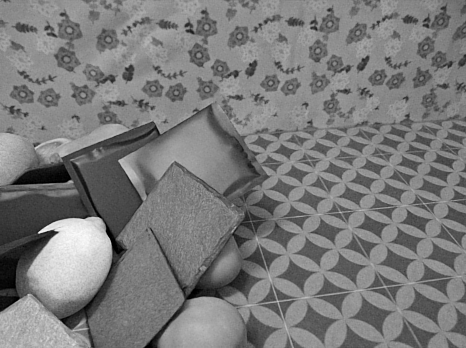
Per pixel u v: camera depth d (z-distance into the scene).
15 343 0.280
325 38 0.572
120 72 0.548
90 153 0.414
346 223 0.492
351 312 0.393
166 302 0.320
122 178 0.416
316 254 0.451
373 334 0.375
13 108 0.551
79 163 0.407
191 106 0.598
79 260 0.343
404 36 0.592
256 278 0.421
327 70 0.603
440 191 0.549
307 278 0.424
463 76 0.655
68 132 0.588
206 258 0.357
